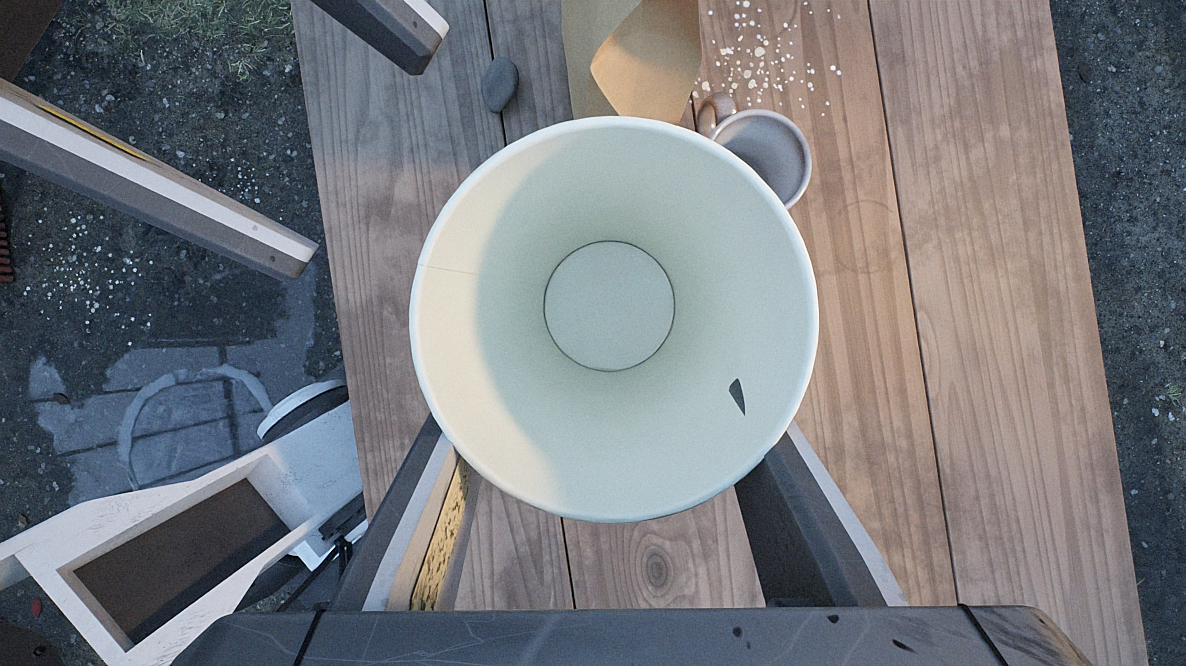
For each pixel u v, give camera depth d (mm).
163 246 1148
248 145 1152
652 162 94
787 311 91
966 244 410
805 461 82
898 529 408
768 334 99
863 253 409
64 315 1143
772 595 83
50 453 1142
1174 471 1187
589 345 170
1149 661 1185
